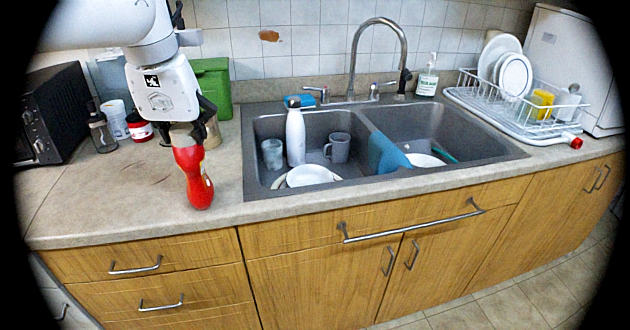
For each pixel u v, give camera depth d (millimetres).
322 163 1022
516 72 1027
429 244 841
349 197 611
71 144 706
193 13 837
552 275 1397
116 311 661
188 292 681
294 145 927
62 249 503
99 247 526
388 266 788
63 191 588
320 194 610
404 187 642
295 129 894
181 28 415
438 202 726
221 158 723
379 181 651
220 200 587
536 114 919
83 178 633
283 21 924
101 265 555
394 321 1228
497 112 957
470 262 1011
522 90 1052
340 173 971
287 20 926
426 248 850
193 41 420
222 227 580
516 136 845
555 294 1294
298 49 992
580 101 919
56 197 569
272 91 1045
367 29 1012
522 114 954
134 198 582
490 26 1124
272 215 581
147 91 381
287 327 927
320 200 597
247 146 770
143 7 232
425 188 661
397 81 1157
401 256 837
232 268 666
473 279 1126
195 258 614
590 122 890
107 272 570
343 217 661
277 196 597
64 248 503
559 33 948
